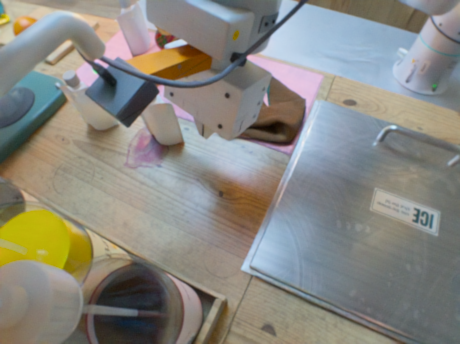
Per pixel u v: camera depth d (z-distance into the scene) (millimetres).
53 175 461
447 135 456
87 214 422
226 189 430
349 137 444
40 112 504
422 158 418
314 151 435
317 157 429
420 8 210
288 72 546
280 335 328
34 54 71
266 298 350
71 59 618
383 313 317
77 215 422
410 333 305
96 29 670
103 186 445
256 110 336
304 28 873
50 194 443
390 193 392
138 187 440
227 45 211
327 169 418
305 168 421
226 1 209
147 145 478
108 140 490
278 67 555
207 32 211
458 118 473
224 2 210
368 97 507
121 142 486
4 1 800
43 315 93
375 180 404
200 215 411
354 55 798
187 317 225
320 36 849
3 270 102
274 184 429
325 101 485
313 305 343
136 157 468
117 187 442
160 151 471
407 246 354
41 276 100
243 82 279
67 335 109
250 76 289
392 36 837
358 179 407
